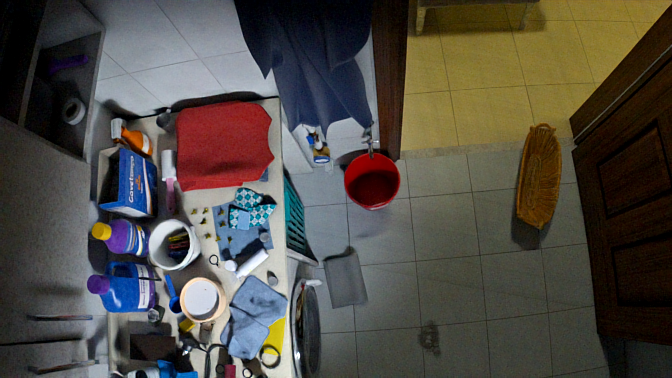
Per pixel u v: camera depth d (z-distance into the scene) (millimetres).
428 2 2139
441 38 2454
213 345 1332
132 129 1552
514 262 2121
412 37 2479
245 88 1437
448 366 2050
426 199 2254
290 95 1338
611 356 1933
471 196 2227
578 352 1968
